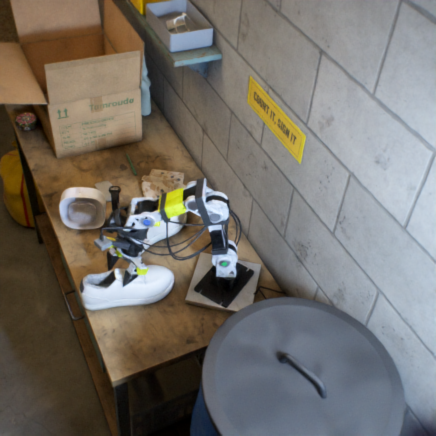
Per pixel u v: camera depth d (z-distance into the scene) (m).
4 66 2.262
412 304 1.327
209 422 1.303
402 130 1.207
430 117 1.128
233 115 1.936
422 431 1.426
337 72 1.357
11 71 2.248
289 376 1.319
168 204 1.650
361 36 1.250
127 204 2.169
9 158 3.161
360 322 1.441
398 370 1.448
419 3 1.084
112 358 1.703
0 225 3.232
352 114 1.346
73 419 2.475
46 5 2.405
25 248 3.126
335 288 1.619
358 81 1.296
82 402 2.530
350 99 1.338
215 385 1.285
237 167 2.015
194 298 1.857
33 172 2.256
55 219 2.086
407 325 1.365
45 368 2.633
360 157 1.359
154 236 2.016
